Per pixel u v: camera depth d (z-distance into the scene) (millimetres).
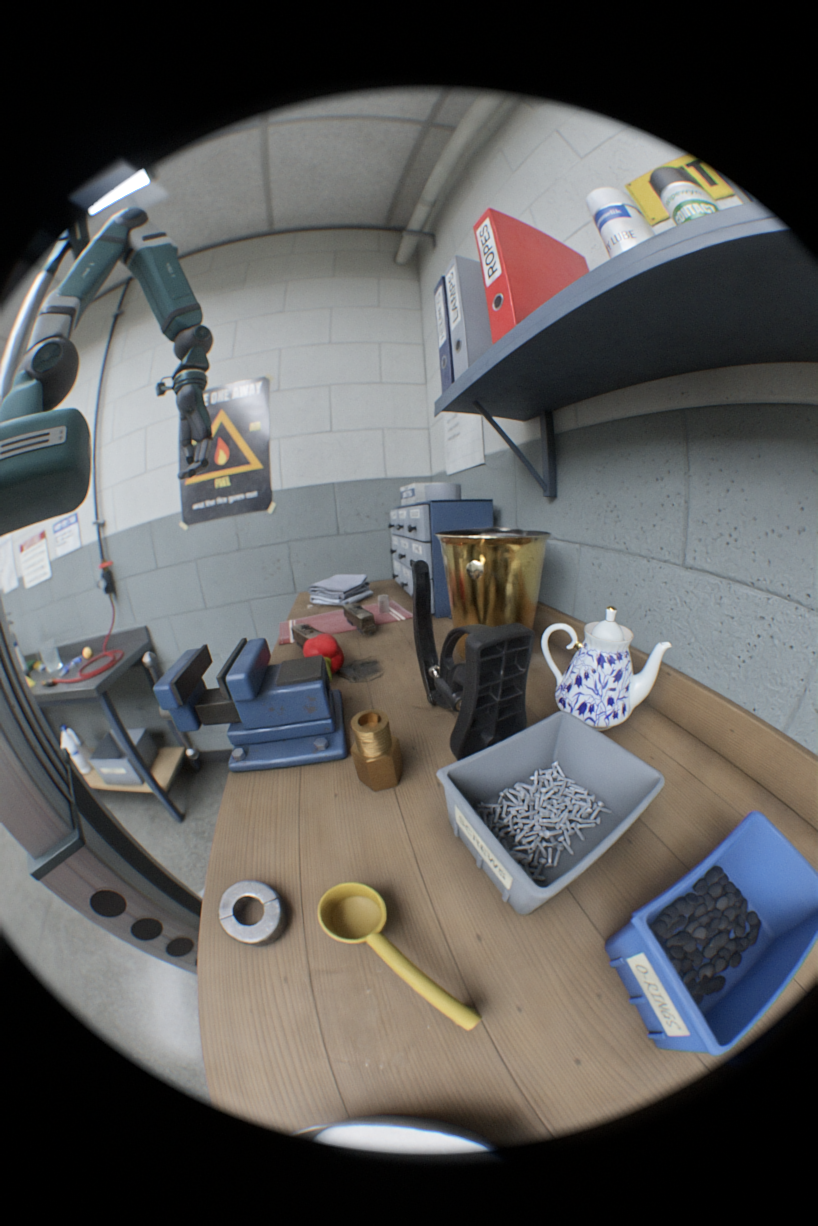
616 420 350
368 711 296
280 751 321
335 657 509
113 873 137
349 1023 66
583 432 422
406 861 209
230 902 135
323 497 1125
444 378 432
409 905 168
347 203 411
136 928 121
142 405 688
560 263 203
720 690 264
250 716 314
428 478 1228
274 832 226
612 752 227
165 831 824
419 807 267
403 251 678
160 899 200
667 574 337
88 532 761
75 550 747
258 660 329
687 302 86
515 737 257
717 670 269
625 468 364
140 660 986
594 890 155
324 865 200
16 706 108
